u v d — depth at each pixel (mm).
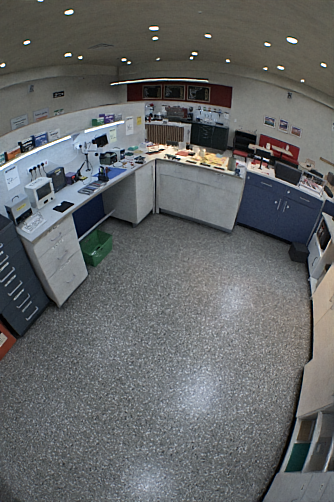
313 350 1345
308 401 903
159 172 2729
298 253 2306
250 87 4914
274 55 2455
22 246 1363
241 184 2275
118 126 2460
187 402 1258
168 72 5791
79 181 2006
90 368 1436
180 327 1767
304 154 5335
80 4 931
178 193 2784
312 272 2052
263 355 1507
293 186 2138
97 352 1552
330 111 3728
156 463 873
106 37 2527
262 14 967
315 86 3253
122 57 4588
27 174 1542
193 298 2006
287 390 1210
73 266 1816
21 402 1066
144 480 752
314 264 2025
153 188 2880
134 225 2846
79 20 1425
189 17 1659
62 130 1717
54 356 1467
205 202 2667
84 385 1317
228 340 1653
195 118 6636
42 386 1235
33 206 1592
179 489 686
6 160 1209
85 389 1292
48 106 4624
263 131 5720
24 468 581
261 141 5898
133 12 1492
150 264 2346
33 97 3941
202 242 2654
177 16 1661
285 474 503
